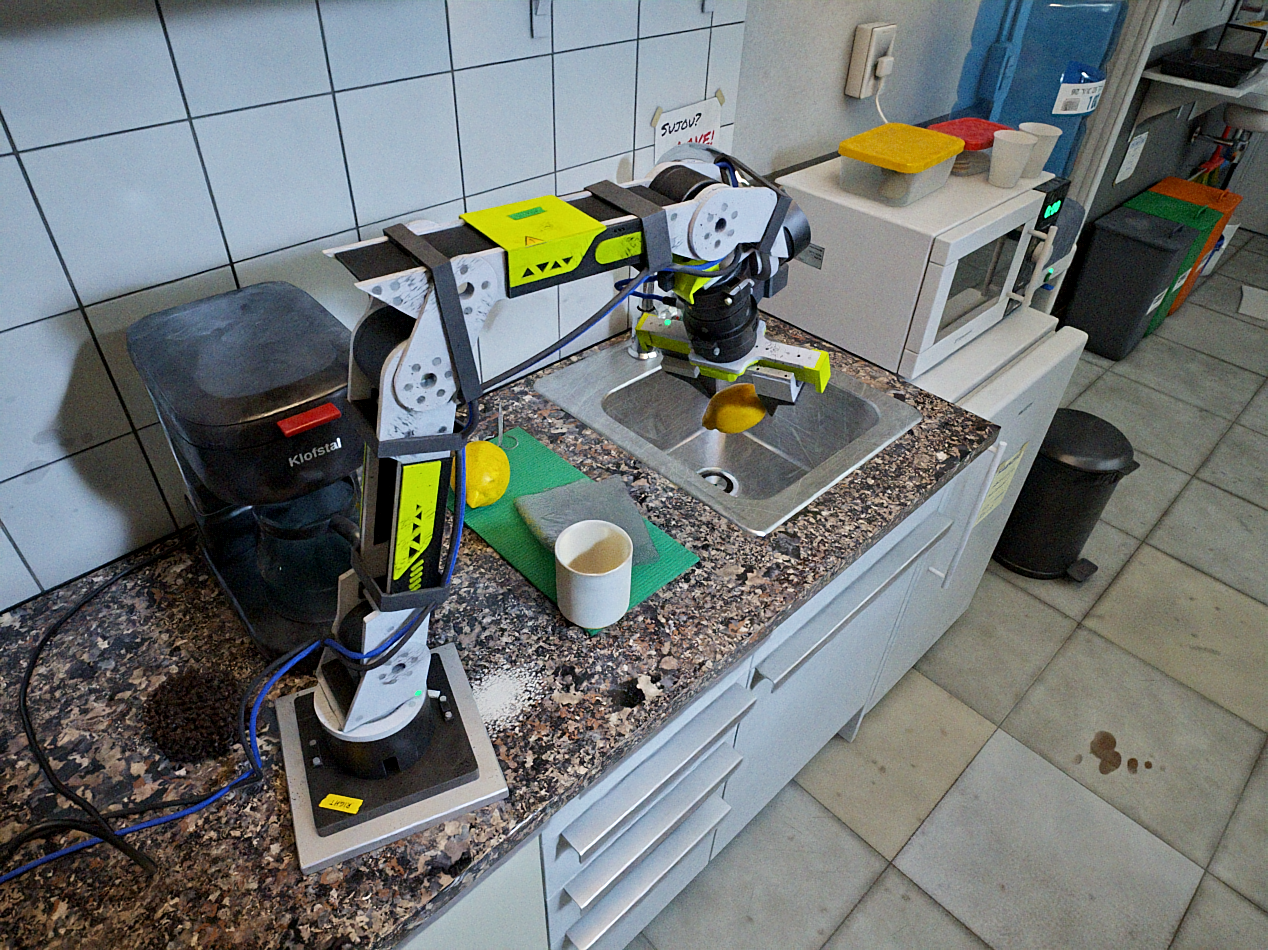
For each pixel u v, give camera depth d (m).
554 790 0.728
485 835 0.694
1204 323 3.353
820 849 1.574
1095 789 1.685
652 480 1.074
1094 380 2.967
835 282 1.362
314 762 0.701
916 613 1.621
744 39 1.252
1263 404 2.876
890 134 1.340
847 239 1.309
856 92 1.485
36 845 0.672
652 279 0.648
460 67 0.937
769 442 1.417
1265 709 1.850
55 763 0.731
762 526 1.004
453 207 1.025
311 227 0.906
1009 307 1.509
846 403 1.265
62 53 0.673
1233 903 1.503
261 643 0.800
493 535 0.978
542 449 1.112
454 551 0.603
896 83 1.613
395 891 0.655
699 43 1.180
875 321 1.336
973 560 1.769
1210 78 2.487
